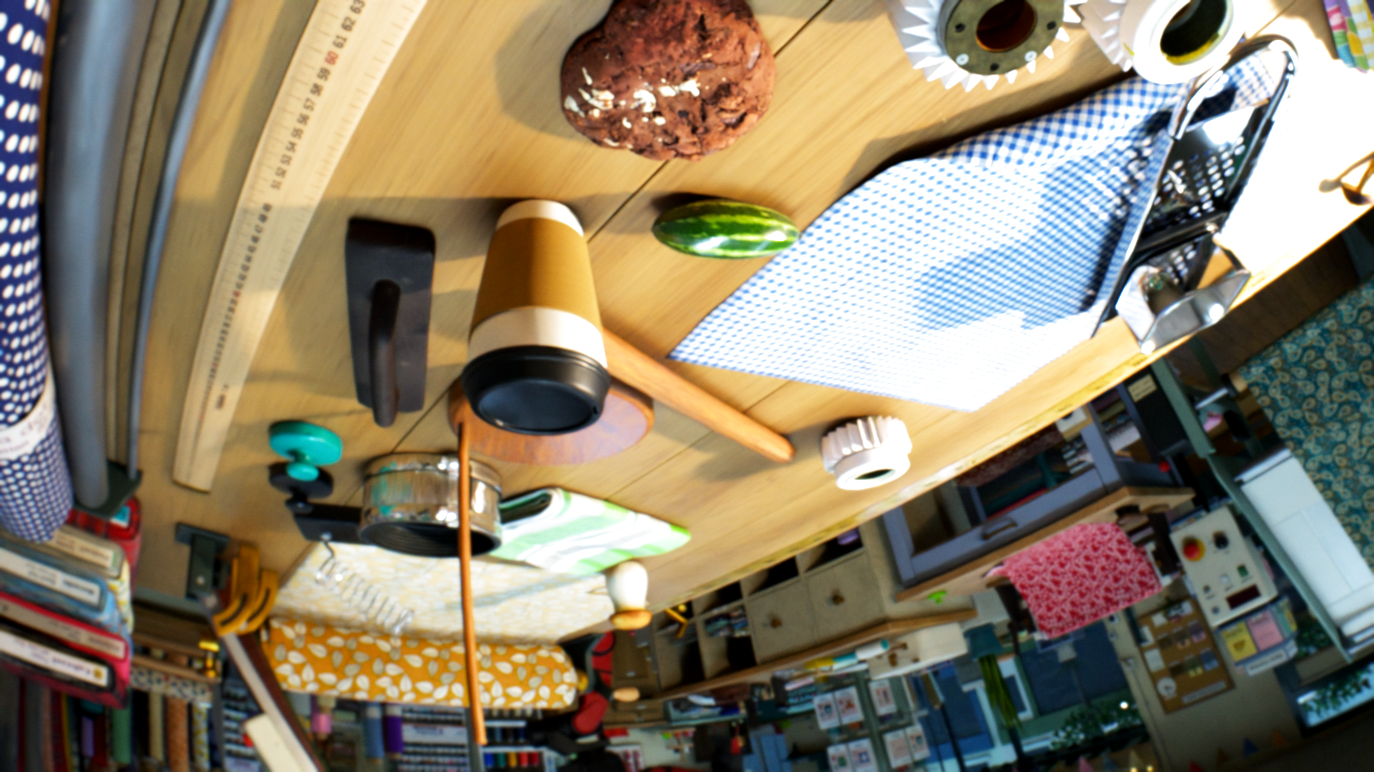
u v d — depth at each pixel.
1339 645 1.422
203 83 0.236
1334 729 3.365
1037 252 0.498
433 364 0.420
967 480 2.405
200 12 0.224
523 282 0.296
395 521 0.452
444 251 0.353
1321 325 1.566
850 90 0.349
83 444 0.309
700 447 0.592
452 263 0.360
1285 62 0.386
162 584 0.671
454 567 0.715
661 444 0.571
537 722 1.995
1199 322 0.525
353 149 0.293
